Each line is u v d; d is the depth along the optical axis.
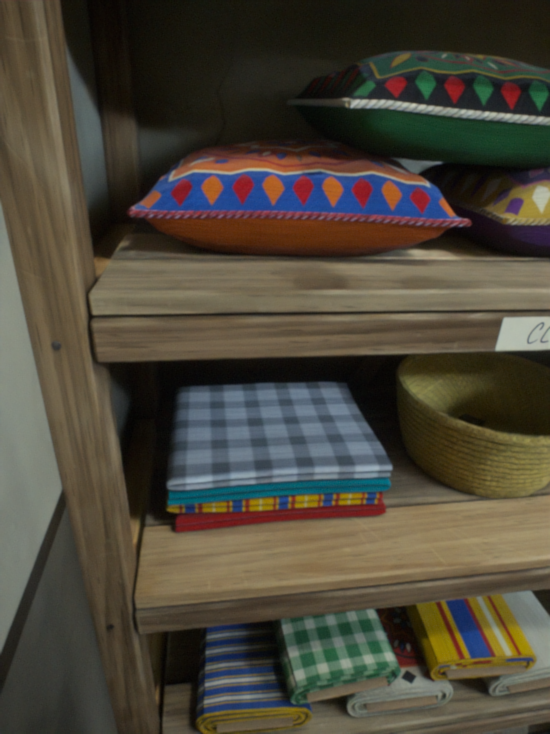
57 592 0.435
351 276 0.452
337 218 0.453
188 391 0.792
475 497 0.726
